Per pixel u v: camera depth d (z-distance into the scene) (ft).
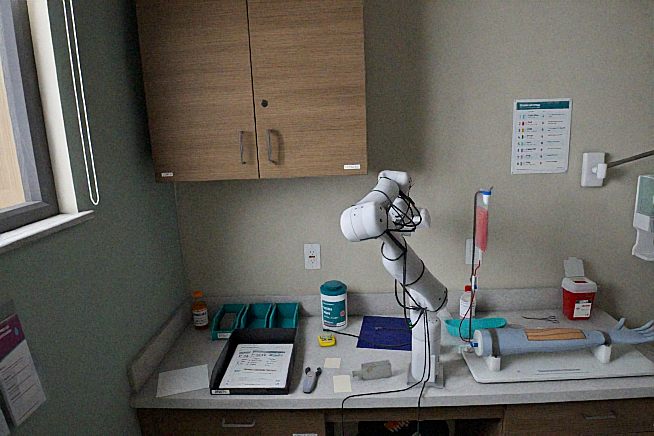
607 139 5.486
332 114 4.516
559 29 5.210
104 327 4.023
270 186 5.820
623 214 5.700
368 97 5.503
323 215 5.881
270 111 4.535
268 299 6.123
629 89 5.330
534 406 4.327
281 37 4.360
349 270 6.045
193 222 5.981
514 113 5.458
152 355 4.864
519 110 5.445
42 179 3.496
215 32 4.375
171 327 5.439
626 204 5.668
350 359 4.983
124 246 4.470
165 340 5.239
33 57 3.378
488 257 5.918
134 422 4.491
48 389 3.191
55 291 3.341
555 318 5.698
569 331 4.512
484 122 5.510
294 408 4.335
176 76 4.491
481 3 5.185
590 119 5.439
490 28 5.247
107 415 3.984
